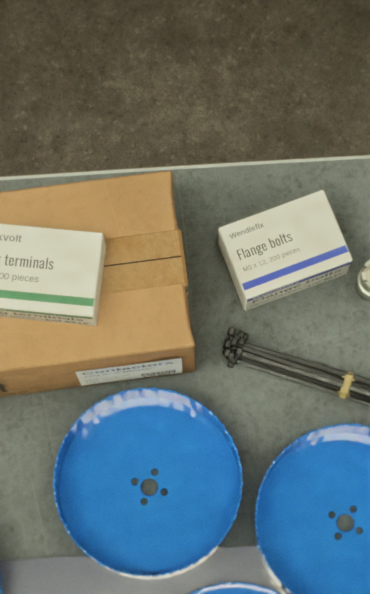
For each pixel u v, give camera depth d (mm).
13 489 1161
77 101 2071
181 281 1087
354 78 2076
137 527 1144
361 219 1212
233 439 1169
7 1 2110
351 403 1175
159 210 1101
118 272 1089
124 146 2054
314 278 1171
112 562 1137
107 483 1154
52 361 1074
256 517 1110
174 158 2049
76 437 1164
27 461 1166
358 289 1188
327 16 2100
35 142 2057
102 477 1155
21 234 1061
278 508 1147
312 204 1169
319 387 1175
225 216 1214
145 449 1161
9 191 1106
